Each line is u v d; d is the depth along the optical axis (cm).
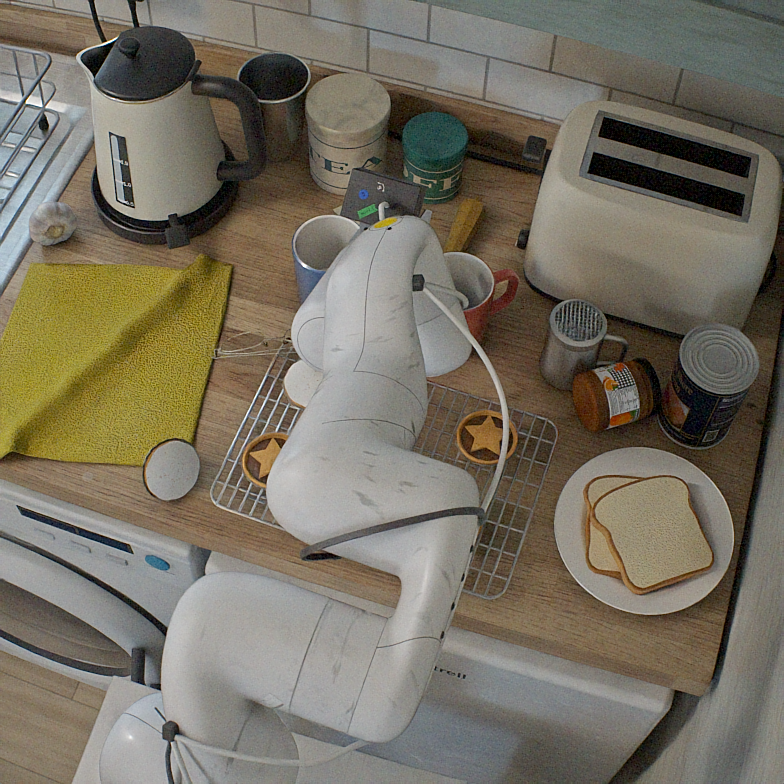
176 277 137.3
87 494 125.4
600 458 126.9
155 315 135.4
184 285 137.5
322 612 79.1
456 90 147.2
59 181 147.3
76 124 152.7
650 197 123.3
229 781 78.9
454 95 148.0
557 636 118.4
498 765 157.2
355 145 139.3
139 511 124.6
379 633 78.7
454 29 138.8
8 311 137.4
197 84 129.0
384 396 87.0
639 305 133.7
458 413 129.7
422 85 148.3
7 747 199.5
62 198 146.4
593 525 122.6
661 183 126.9
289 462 81.0
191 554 129.9
